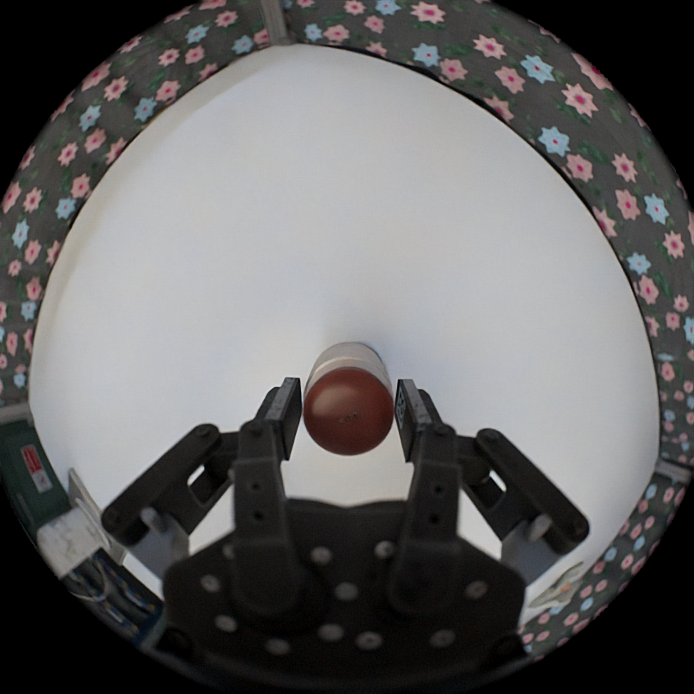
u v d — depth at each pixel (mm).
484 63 129
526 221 207
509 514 52
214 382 209
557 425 205
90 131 107
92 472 211
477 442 72
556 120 133
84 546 117
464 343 207
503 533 52
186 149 212
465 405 206
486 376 206
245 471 55
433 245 208
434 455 68
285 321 208
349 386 98
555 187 206
